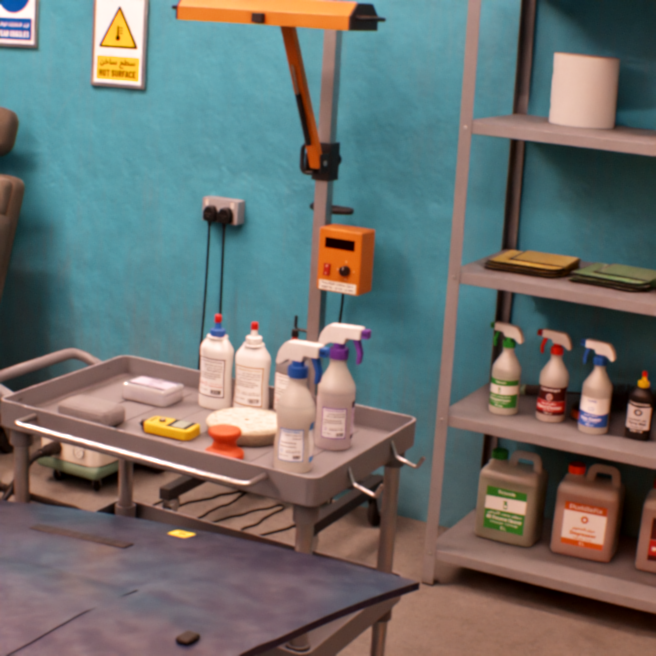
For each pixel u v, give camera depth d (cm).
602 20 388.3
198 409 278.1
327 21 364.8
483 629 373.5
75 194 493.1
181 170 468.8
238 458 248.6
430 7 413.3
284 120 445.6
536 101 403.2
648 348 401.3
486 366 428.1
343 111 434.7
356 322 447.4
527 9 397.3
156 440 244.6
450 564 416.5
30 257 509.3
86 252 495.7
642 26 383.0
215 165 461.7
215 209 458.3
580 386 414.2
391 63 423.3
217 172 461.9
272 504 457.2
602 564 391.8
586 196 401.5
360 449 259.9
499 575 388.7
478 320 426.4
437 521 394.7
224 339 275.6
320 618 192.1
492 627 374.9
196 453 240.8
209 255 470.0
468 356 430.4
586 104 373.1
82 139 486.8
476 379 430.6
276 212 453.8
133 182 479.5
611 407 403.1
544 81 400.7
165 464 236.1
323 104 418.3
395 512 269.2
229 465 237.9
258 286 462.9
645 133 372.2
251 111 450.9
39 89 492.1
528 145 407.2
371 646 277.0
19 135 500.7
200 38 454.9
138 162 476.8
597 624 379.2
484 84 410.0
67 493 454.5
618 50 387.9
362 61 428.0
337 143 422.4
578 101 373.3
